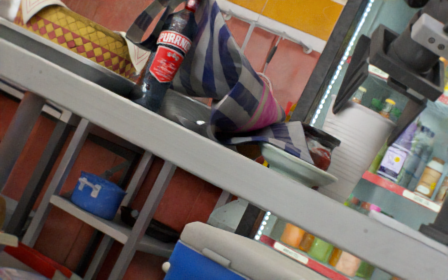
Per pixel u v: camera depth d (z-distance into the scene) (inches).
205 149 44.13
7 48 49.39
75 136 145.89
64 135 146.85
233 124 47.52
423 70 52.25
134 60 59.72
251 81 46.43
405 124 53.49
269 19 163.56
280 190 42.40
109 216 145.78
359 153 53.92
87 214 142.56
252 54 163.47
